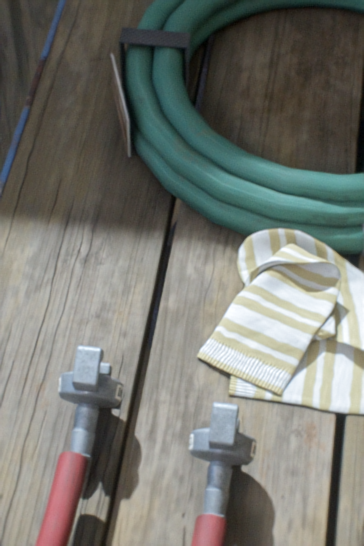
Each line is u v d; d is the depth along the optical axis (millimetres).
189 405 834
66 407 833
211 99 1026
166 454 809
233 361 852
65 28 1085
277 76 1044
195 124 938
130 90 977
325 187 899
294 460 806
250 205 909
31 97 1034
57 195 957
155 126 948
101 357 785
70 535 739
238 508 784
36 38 2009
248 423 825
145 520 778
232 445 750
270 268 887
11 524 776
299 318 863
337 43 1072
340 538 770
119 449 812
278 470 802
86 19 1093
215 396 838
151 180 967
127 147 971
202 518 735
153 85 982
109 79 1042
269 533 773
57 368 853
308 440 816
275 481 796
